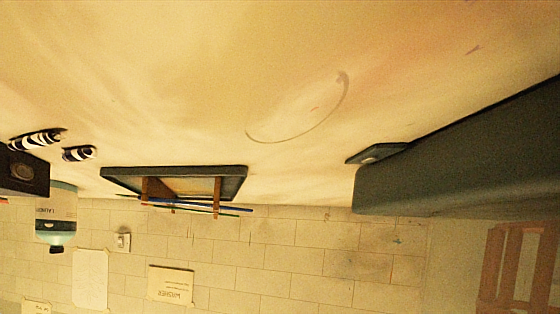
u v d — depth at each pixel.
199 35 0.074
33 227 0.673
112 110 0.128
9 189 0.207
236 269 0.508
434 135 0.123
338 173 0.218
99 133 0.162
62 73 0.099
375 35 0.070
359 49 0.075
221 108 0.117
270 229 0.483
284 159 0.189
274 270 0.484
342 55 0.078
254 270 0.496
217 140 0.160
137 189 0.386
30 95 0.118
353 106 0.107
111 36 0.077
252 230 0.494
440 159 0.118
